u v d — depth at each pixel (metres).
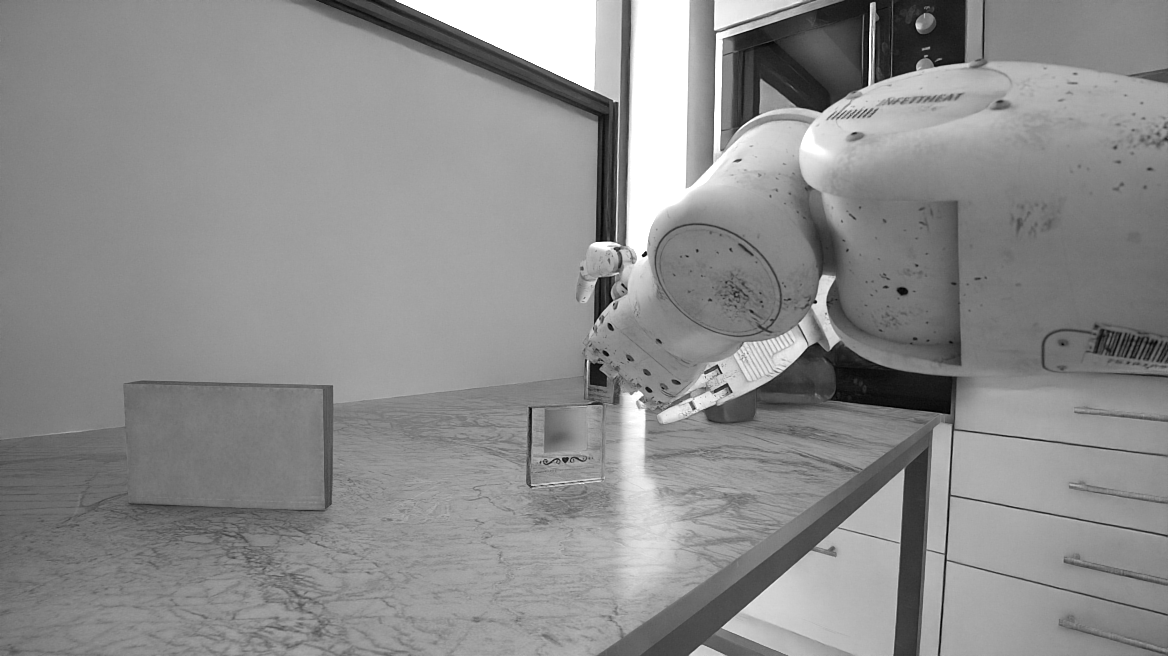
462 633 0.304
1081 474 1.049
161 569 0.364
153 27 0.781
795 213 0.224
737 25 1.518
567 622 0.317
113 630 0.293
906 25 1.238
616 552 0.412
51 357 0.715
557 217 1.413
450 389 1.192
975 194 0.162
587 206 1.496
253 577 0.359
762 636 1.546
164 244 0.804
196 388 0.472
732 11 1.512
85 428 0.744
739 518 0.485
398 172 1.081
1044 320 0.171
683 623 0.372
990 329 0.185
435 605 0.332
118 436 0.718
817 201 0.227
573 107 1.441
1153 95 0.153
